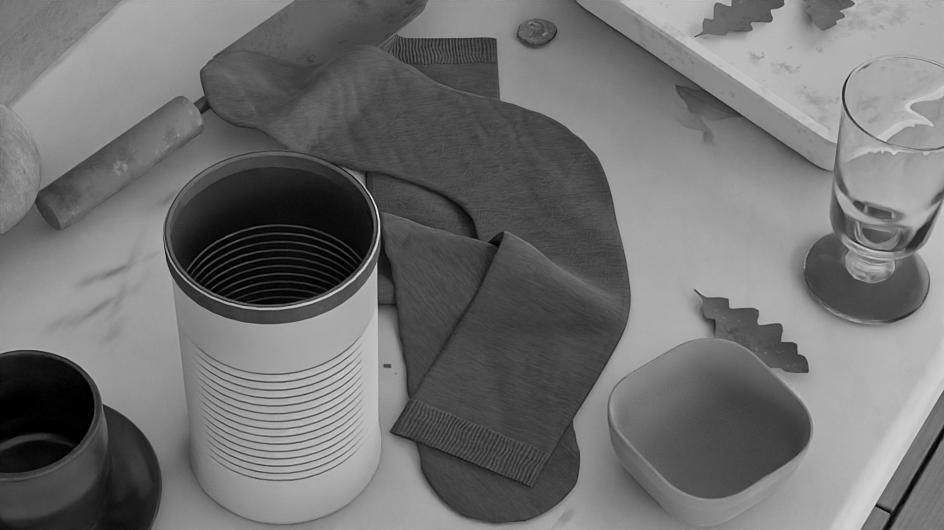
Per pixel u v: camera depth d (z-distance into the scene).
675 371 1.212
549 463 1.197
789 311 1.281
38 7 1.737
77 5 1.801
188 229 1.099
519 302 1.265
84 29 1.821
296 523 1.169
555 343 1.253
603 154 1.363
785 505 1.187
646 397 1.208
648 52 1.428
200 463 1.168
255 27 1.396
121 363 1.239
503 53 1.423
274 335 1.047
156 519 1.168
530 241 1.307
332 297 1.038
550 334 1.257
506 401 1.222
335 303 1.043
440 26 1.438
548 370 1.238
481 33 1.435
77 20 1.808
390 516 1.174
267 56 1.397
